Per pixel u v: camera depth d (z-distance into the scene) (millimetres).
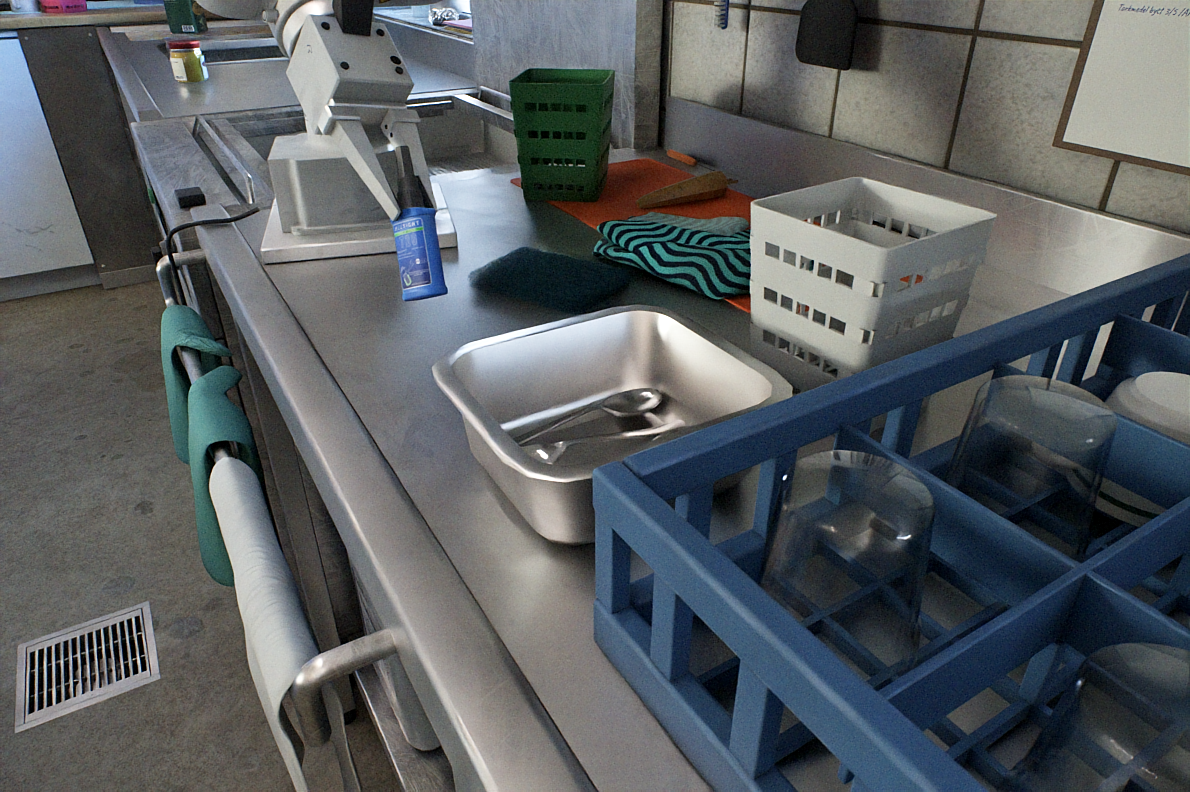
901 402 400
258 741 1298
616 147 1241
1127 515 423
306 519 1109
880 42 843
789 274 503
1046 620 291
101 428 2111
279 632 462
